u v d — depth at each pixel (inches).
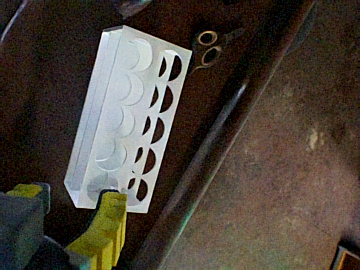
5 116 17.17
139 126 20.57
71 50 18.02
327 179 98.42
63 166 19.10
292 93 84.52
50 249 5.83
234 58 23.13
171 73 21.08
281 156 87.32
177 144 22.39
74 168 19.19
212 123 23.38
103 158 19.89
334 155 97.65
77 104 18.75
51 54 17.59
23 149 17.90
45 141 18.35
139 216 22.15
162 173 22.30
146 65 19.97
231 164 79.85
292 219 94.65
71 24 17.75
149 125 21.12
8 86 16.95
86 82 18.74
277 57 23.75
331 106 92.57
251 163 82.83
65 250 6.31
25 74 17.21
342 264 106.99
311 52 84.70
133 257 22.59
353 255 103.26
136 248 22.55
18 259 4.82
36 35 17.08
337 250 108.50
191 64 21.47
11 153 17.67
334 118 94.22
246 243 87.85
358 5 89.31
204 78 22.32
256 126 81.11
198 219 78.55
